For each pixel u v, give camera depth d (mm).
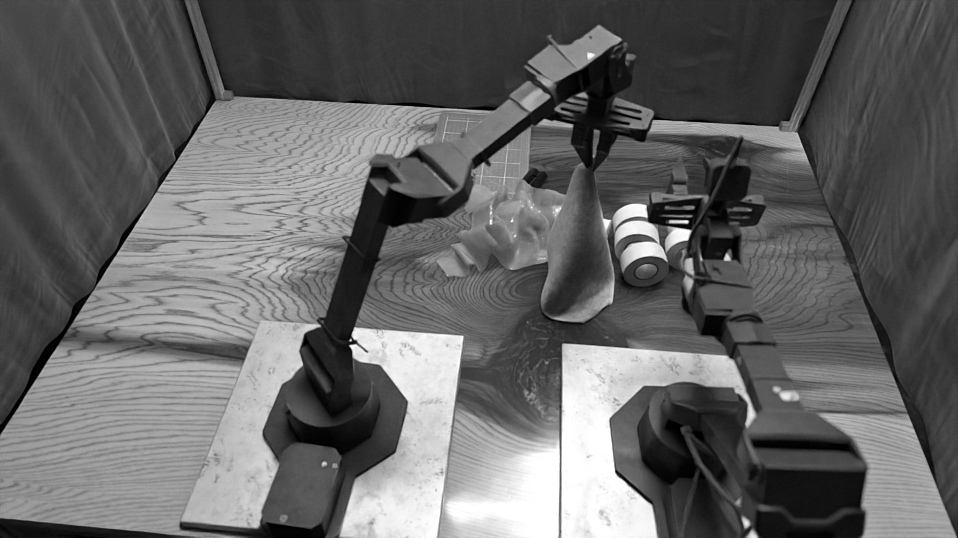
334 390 905
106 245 1286
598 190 1441
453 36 1516
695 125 1606
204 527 938
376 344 1140
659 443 934
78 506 962
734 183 830
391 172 809
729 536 865
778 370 706
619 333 1178
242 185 1449
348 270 859
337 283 882
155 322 1191
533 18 1485
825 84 1489
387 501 952
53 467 1002
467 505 965
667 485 960
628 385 1085
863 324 1193
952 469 959
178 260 1295
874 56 1267
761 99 1565
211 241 1331
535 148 1542
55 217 1135
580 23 1482
